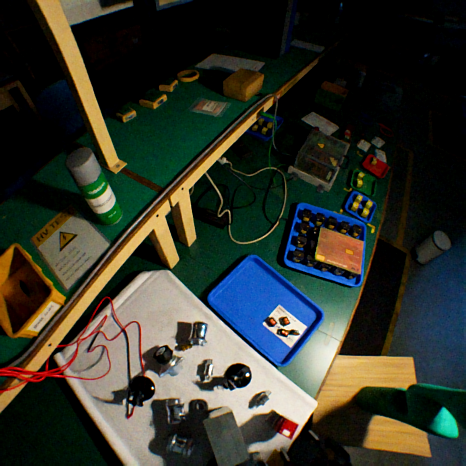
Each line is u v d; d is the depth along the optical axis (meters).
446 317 1.509
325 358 0.745
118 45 2.680
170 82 0.926
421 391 0.466
